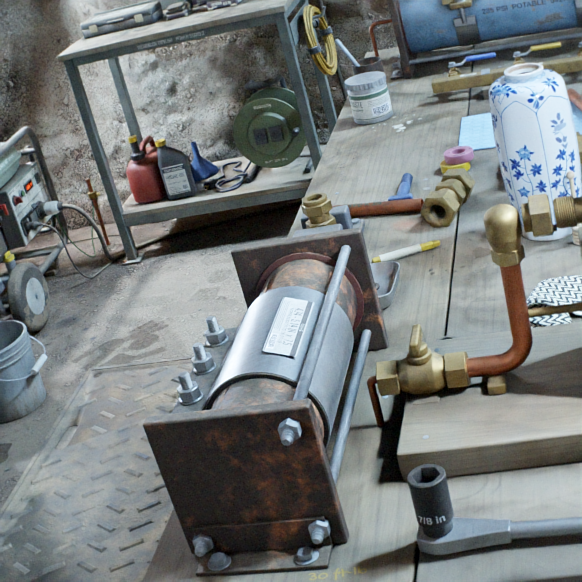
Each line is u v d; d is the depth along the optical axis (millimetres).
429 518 1016
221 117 4525
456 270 1575
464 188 1766
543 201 1097
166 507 2738
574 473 1099
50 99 4835
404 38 2486
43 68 4825
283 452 1048
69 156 4821
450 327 1433
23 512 2857
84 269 4329
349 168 2059
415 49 2528
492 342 1297
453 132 2103
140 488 2842
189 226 4469
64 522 2779
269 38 4299
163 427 1059
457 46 2666
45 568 2611
